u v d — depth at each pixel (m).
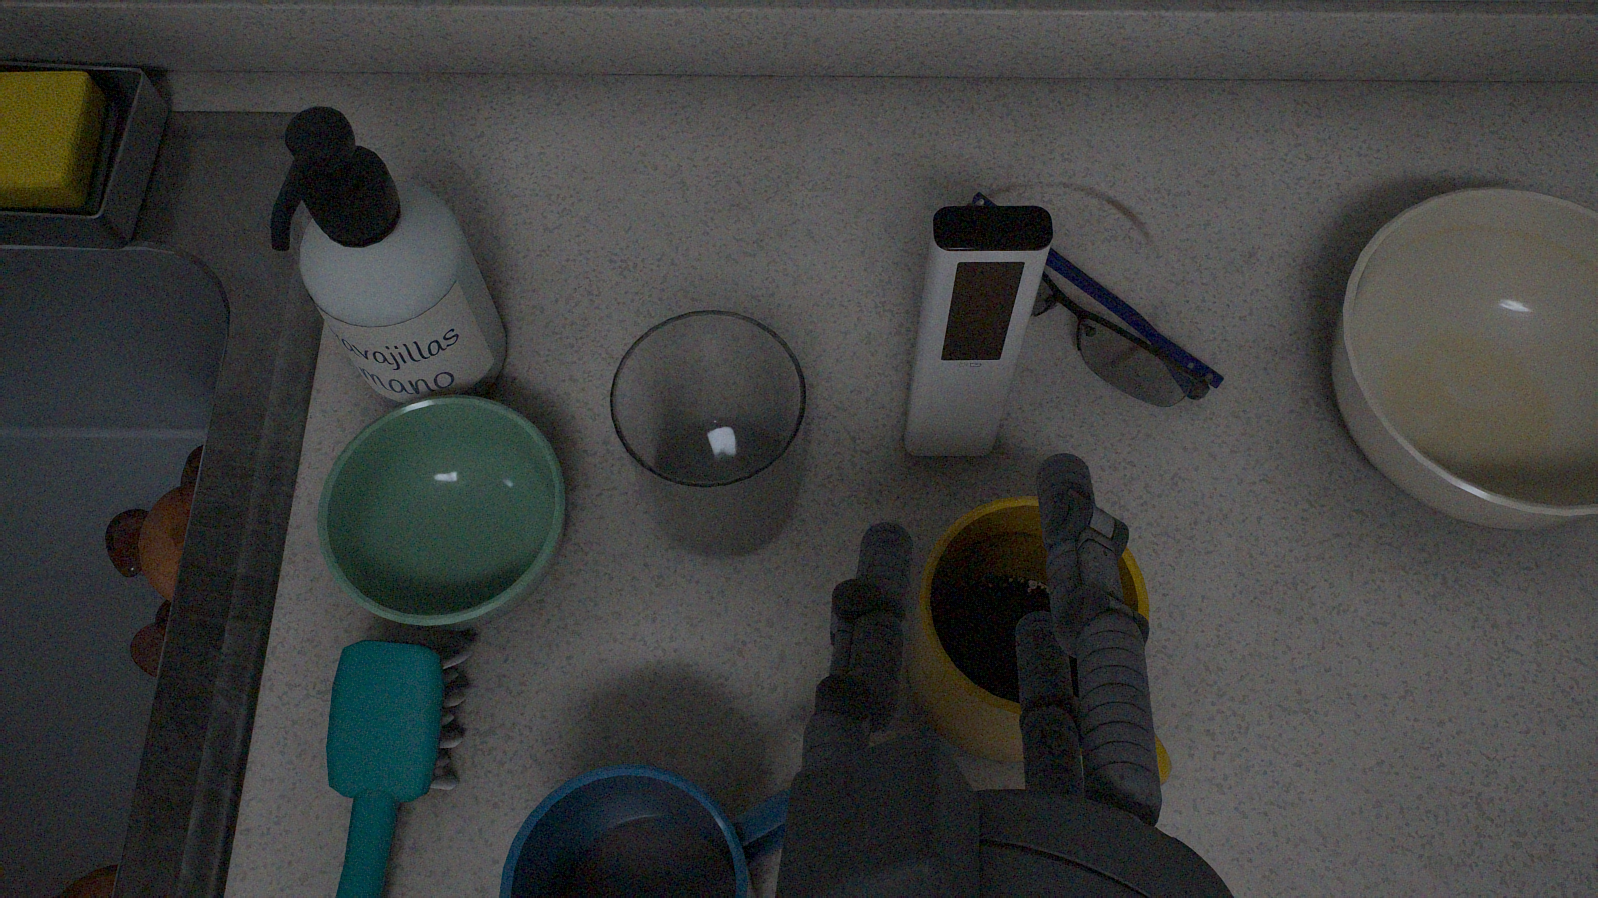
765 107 0.709
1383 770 0.575
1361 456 0.631
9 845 0.751
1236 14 0.669
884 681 0.372
